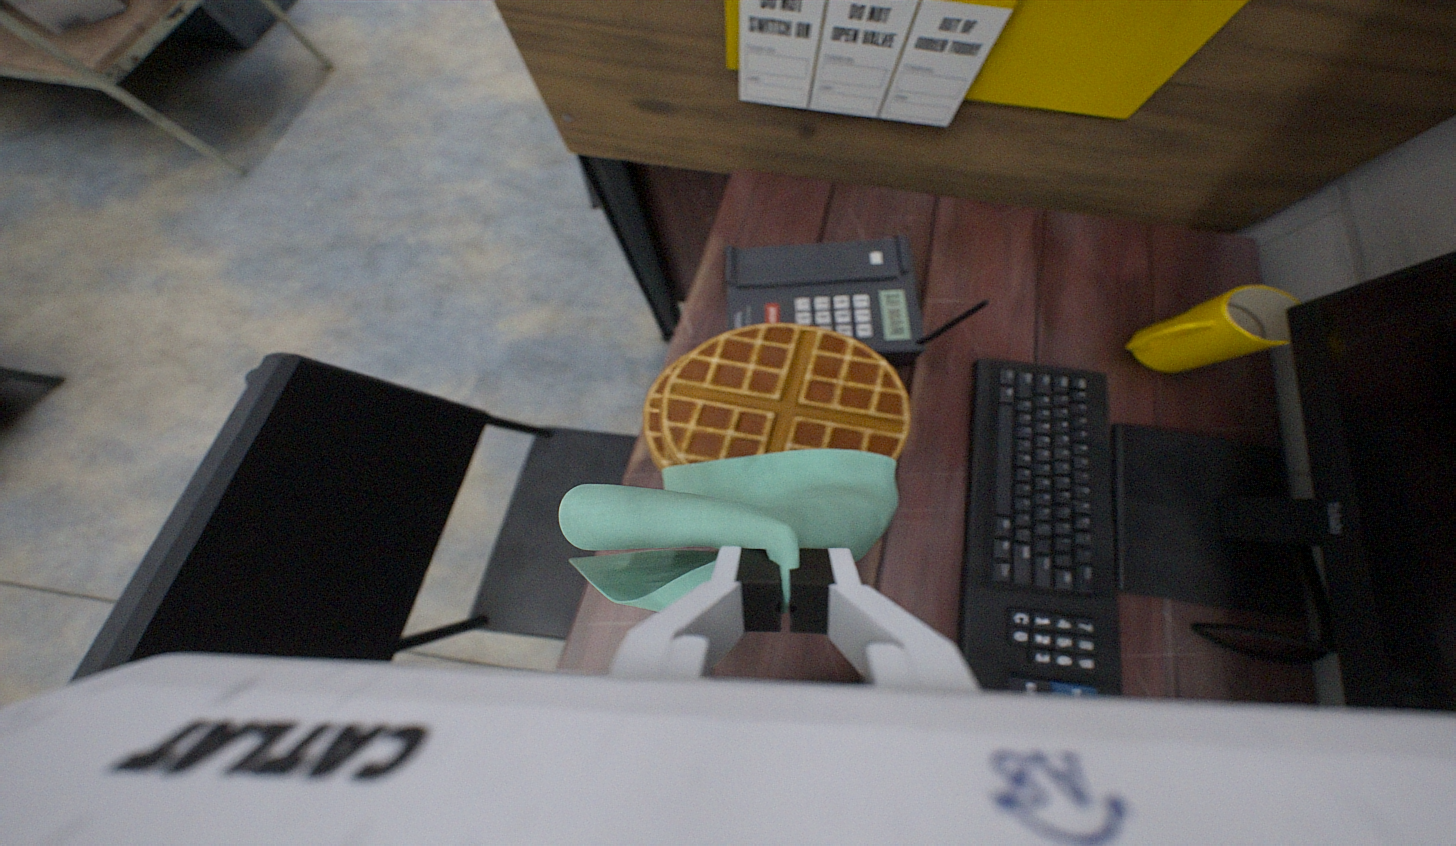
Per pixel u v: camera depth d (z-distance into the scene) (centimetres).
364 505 39.4
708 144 52.6
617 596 12.7
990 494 39.1
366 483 39.2
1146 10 32.8
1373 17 31.6
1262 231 52.4
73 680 25.5
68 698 5.0
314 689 5.1
